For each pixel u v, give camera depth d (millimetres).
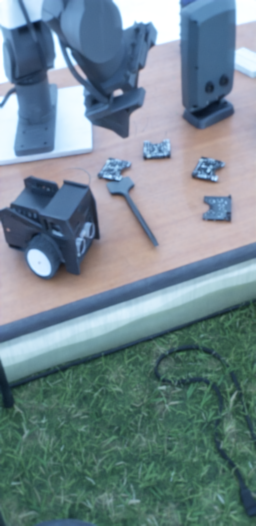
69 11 562
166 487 1258
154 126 880
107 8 549
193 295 1593
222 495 1233
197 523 1195
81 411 1422
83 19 540
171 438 1330
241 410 1380
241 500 1221
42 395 1469
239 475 1247
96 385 1475
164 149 818
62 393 1467
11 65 805
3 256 690
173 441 1338
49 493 1272
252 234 674
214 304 1624
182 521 1201
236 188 743
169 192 751
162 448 1327
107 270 653
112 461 1316
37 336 1484
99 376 1495
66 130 878
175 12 1120
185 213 715
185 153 816
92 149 849
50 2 603
